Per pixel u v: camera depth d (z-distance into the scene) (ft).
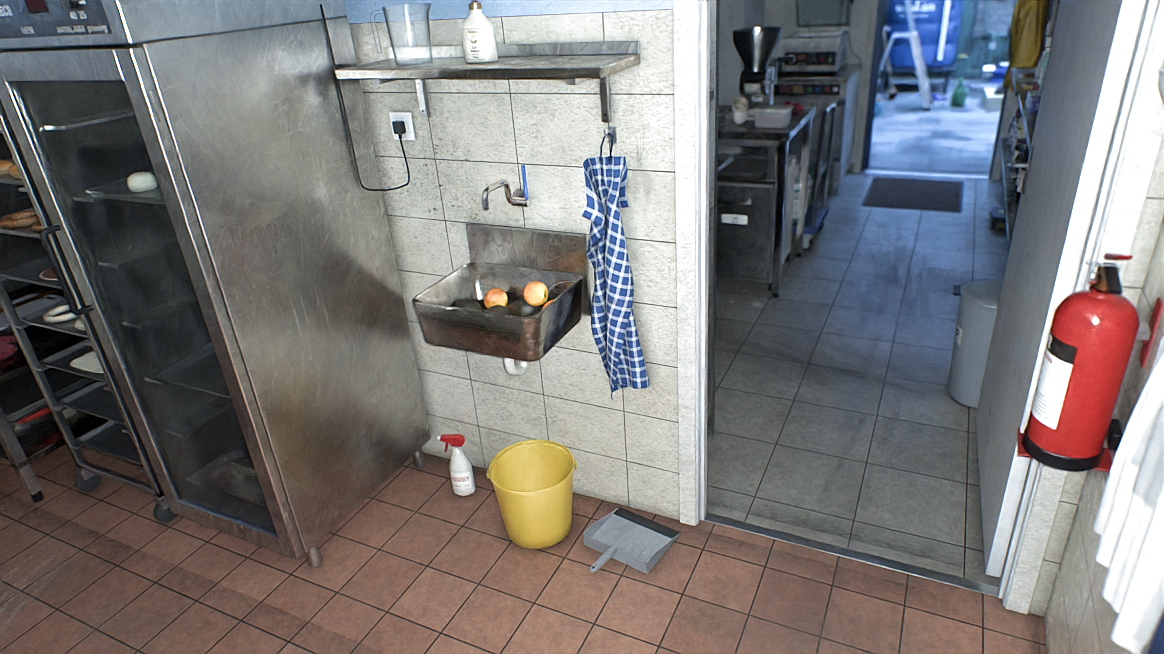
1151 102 4.659
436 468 9.229
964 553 7.357
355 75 6.400
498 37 6.503
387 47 7.068
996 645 6.383
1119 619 3.972
